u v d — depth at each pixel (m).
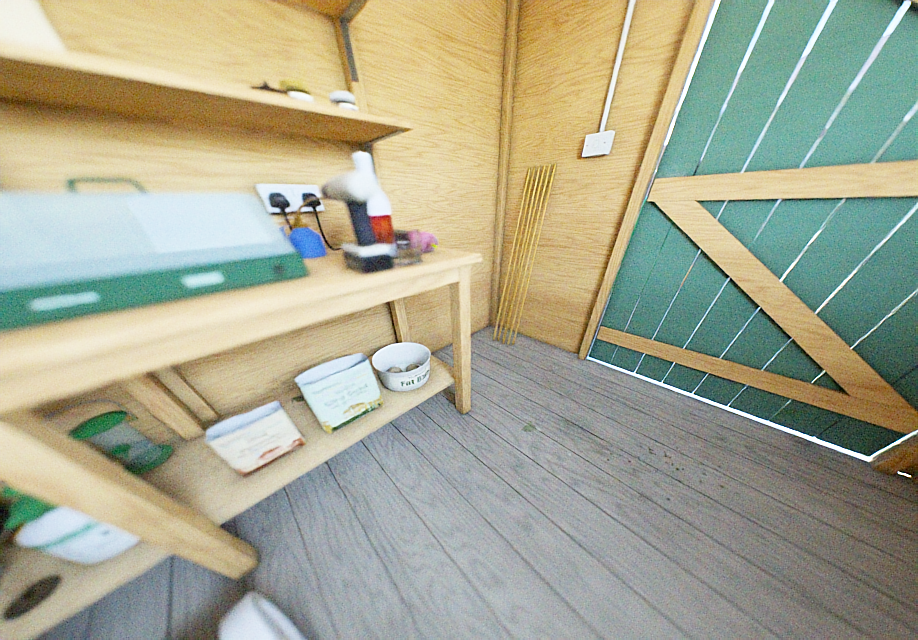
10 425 0.286
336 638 0.508
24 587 0.456
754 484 0.754
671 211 0.872
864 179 0.606
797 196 0.681
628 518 0.683
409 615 0.533
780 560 0.596
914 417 0.702
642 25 0.750
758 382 0.904
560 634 0.504
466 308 0.754
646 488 0.752
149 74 0.365
